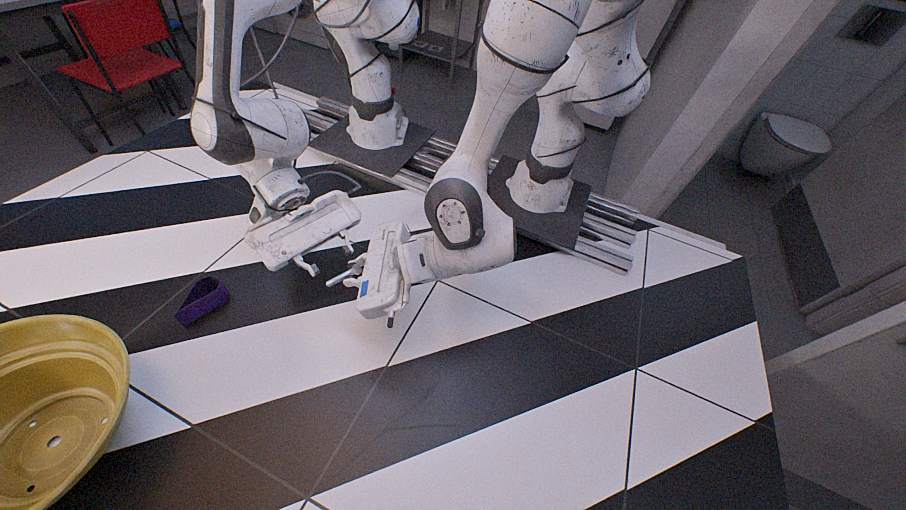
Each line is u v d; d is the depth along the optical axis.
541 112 0.766
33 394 0.548
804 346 0.810
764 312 1.840
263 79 2.834
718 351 0.764
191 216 0.847
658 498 0.573
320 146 1.005
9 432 0.526
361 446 0.574
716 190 2.519
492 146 0.553
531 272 0.850
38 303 0.669
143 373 0.609
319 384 0.629
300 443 0.567
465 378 0.665
